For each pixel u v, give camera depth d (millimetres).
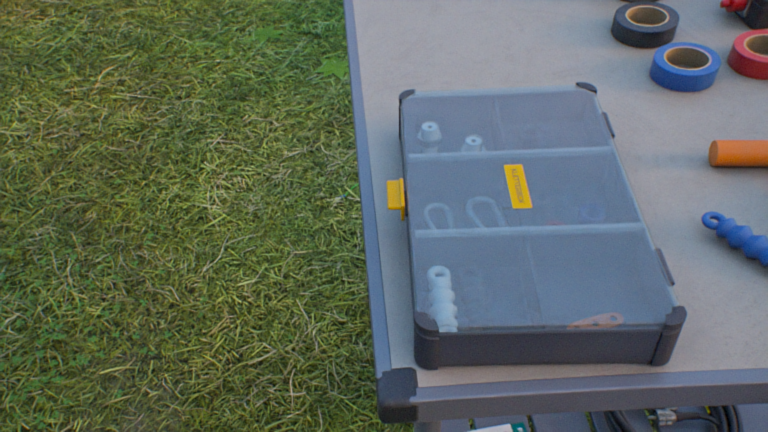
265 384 1368
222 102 2004
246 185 1755
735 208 637
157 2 2377
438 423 602
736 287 578
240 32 2247
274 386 1375
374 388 1349
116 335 1442
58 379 1366
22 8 2349
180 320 1489
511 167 610
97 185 1775
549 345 512
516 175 602
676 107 737
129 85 2064
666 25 804
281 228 1663
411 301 574
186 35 2221
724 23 837
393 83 780
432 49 824
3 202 1743
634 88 761
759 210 635
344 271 1568
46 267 1599
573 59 801
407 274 593
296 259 1593
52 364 1396
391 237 623
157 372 1405
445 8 884
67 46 2194
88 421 1340
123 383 1391
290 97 2015
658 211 637
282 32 2242
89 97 2026
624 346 514
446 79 783
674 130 712
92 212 1713
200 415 1339
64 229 1677
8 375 1410
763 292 574
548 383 520
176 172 1806
